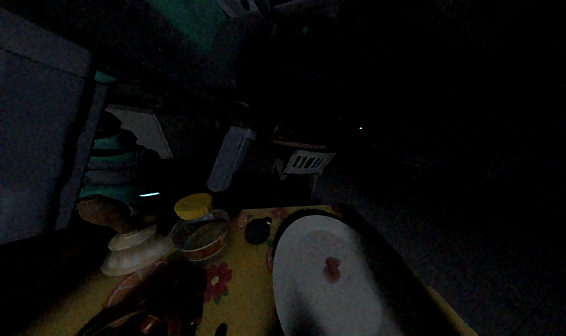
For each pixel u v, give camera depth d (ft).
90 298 0.410
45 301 0.389
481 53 5.143
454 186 7.489
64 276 0.446
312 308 0.469
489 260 3.043
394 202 5.003
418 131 11.073
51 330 0.347
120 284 0.451
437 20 4.135
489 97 7.799
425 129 10.618
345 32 6.034
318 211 1.025
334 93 16.889
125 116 2.474
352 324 0.448
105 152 1.029
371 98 14.252
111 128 0.966
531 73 6.185
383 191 4.977
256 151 8.428
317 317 0.449
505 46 4.993
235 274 0.536
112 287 0.441
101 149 1.003
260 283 0.522
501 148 7.213
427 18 4.130
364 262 0.672
